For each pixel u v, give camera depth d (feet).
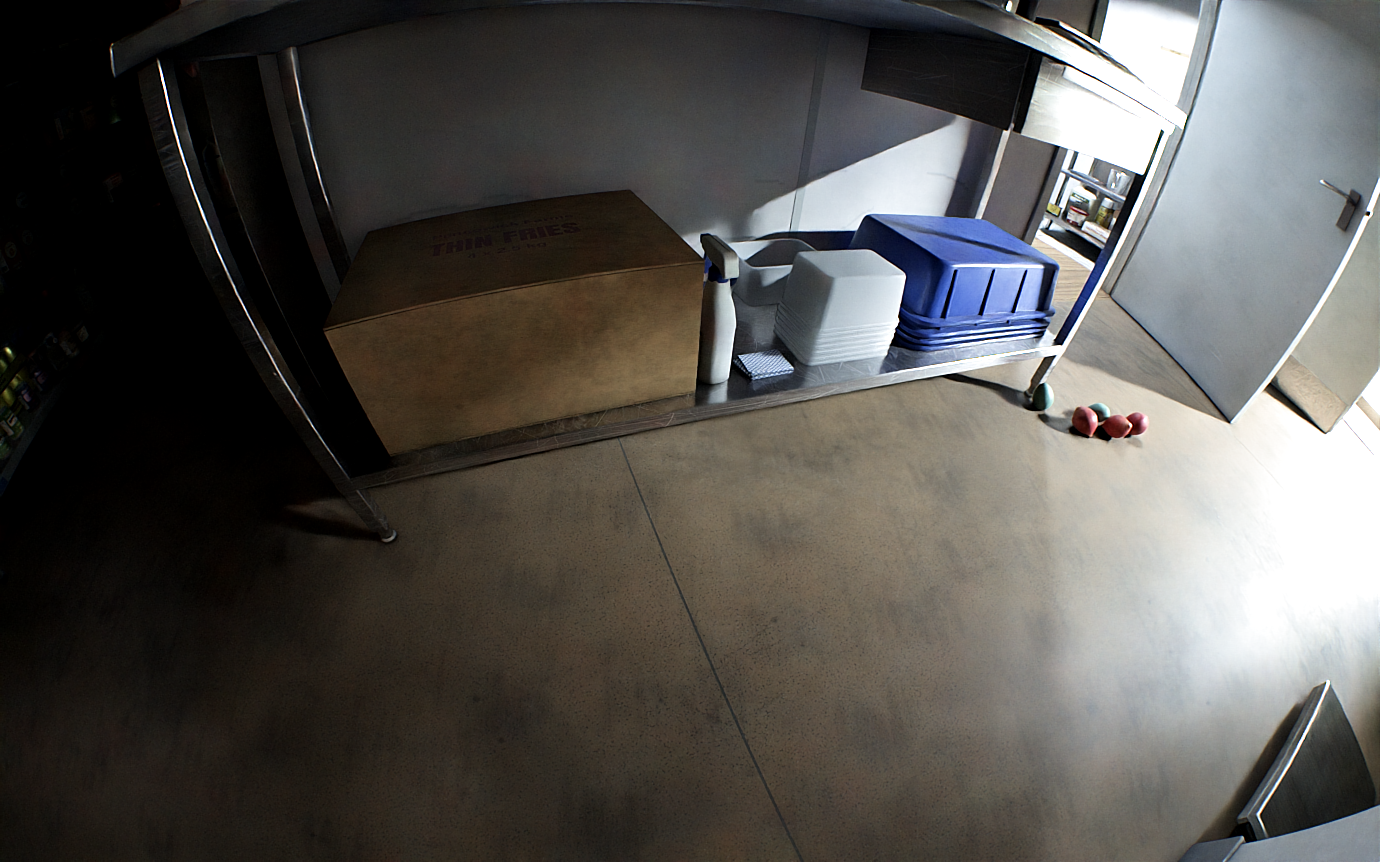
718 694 2.195
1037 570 2.713
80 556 2.142
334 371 3.288
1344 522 2.929
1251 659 2.051
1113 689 2.095
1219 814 1.342
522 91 2.347
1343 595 2.248
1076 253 7.538
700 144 2.978
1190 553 2.766
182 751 1.501
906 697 2.176
